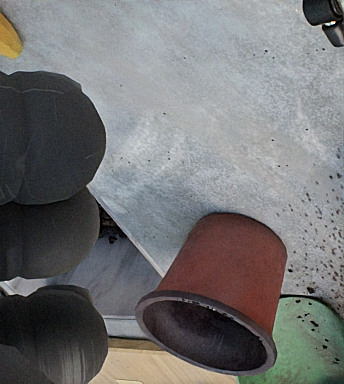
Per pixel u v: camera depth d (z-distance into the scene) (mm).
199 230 455
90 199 87
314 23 316
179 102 400
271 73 363
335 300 487
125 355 633
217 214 458
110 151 453
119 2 363
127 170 461
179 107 403
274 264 444
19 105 70
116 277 649
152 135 428
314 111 371
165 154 437
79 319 90
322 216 429
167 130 420
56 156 70
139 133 431
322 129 378
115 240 682
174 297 414
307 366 549
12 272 84
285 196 427
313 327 518
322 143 386
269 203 437
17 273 85
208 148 420
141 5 359
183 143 424
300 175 410
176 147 429
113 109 423
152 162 447
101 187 485
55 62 411
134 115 421
